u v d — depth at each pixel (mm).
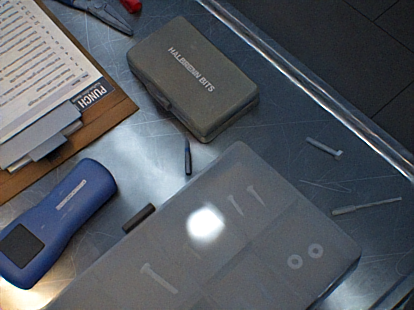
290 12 1983
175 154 831
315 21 1963
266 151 825
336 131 831
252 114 849
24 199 817
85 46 912
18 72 896
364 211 783
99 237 790
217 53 853
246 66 881
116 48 908
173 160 828
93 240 788
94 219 800
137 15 930
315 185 801
